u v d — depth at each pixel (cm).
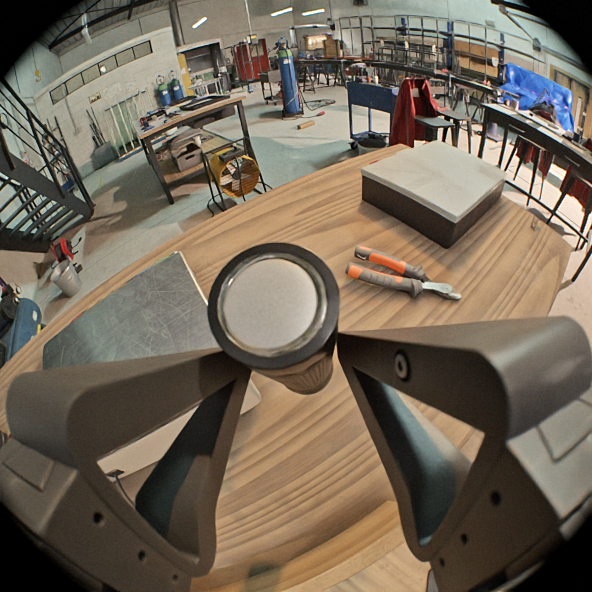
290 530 22.5
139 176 342.9
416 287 39.4
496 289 39.6
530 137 119.3
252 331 5.6
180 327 28.4
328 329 5.5
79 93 315.3
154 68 388.3
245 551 20.7
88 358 26.7
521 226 49.4
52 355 27.4
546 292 37.3
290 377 6.8
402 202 49.4
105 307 31.8
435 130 172.8
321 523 22.9
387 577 19.9
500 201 56.0
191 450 5.6
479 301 38.7
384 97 207.7
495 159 272.7
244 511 24.4
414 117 181.3
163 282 33.2
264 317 5.7
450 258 45.2
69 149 384.1
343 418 31.0
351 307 41.2
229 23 703.8
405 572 19.9
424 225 47.9
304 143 317.3
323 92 570.8
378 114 396.8
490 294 39.2
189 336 27.5
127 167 395.5
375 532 14.7
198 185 276.5
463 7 307.2
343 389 33.4
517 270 41.5
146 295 32.1
